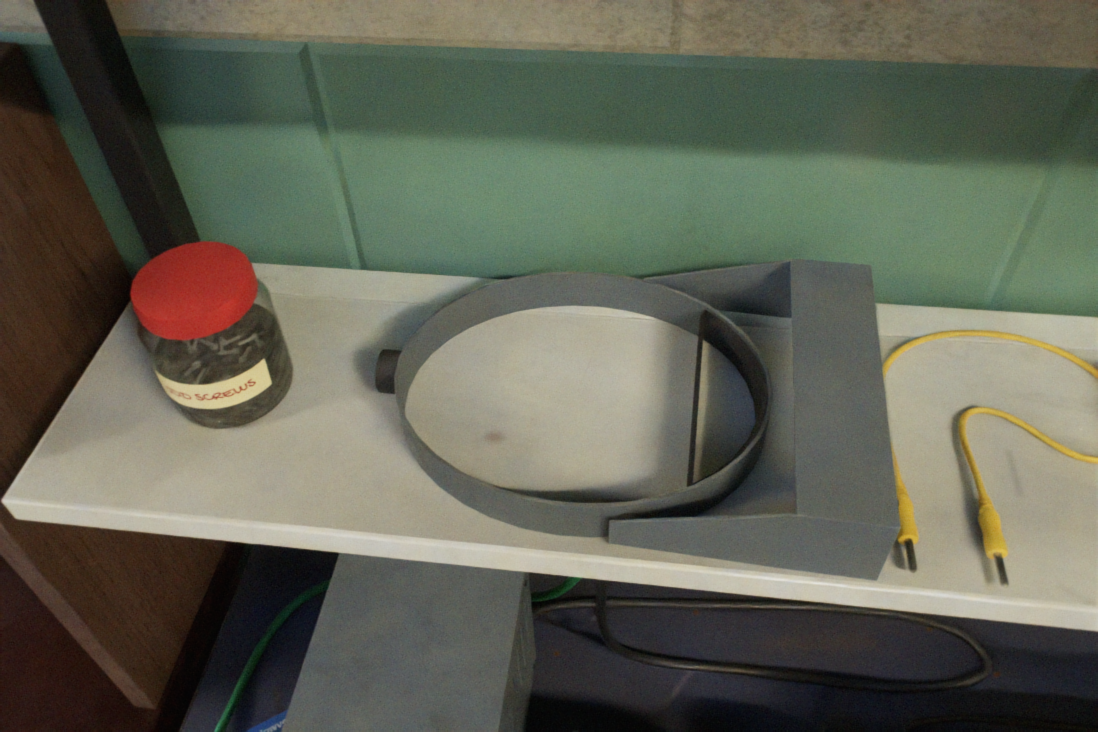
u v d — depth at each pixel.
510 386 0.515
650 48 0.463
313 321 0.558
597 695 0.697
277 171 0.552
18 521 0.530
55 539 0.565
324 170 0.547
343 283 0.580
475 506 0.455
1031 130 0.466
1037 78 0.446
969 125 0.469
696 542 0.424
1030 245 0.517
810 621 0.732
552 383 0.515
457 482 0.449
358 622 0.580
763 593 0.437
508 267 0.583
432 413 0.503
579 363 0.525
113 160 0.517
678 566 0.433
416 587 0.596
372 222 0.571
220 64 0.503
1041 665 0.700
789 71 0.461
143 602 0.672
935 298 0.554
